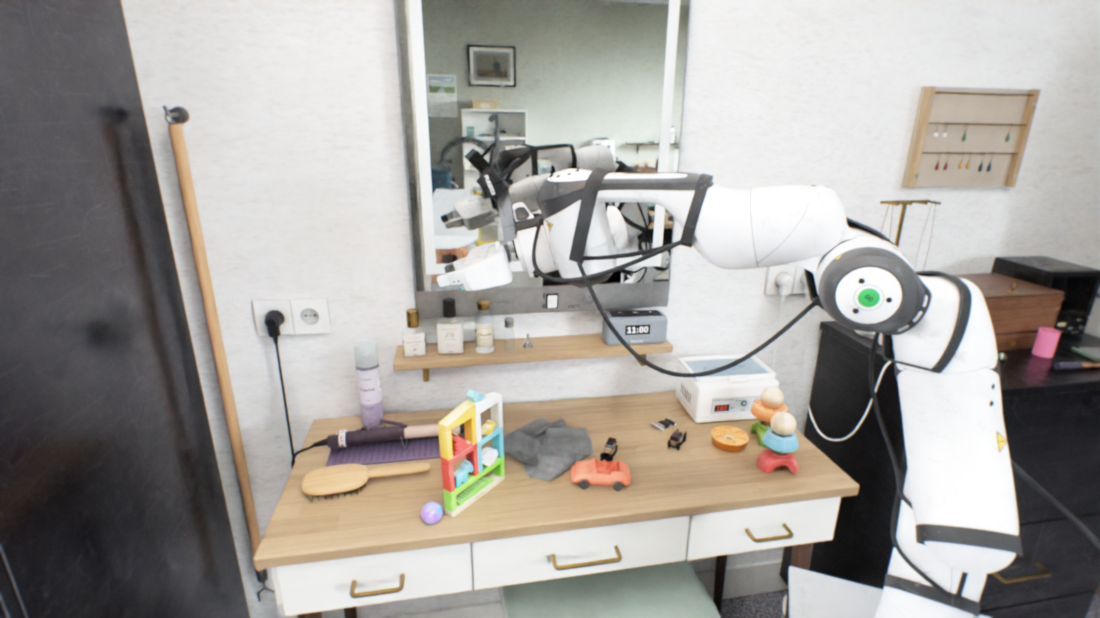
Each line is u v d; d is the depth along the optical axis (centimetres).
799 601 100.1
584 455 117.2
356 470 107.8
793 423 110.7
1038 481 125.3
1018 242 156.4
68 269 82.9
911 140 139.7
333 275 123.6
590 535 102.9
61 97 83.1
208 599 122.4
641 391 148.1
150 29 103.3
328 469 108.0
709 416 130.7
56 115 81.9
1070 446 123.7
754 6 122.7
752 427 127.2
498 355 126.1
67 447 80.8
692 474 112.9
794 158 135.7
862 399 136.9
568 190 81.0
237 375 126.4
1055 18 137.2
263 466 134.5
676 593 119.1
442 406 138.5
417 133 114.1
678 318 143.4
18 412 72.1
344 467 108.6
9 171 72.6
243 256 118.8
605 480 107.3
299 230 119.3
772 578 177.8
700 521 106.9
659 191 77.7
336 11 108.1
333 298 125.1
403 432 118.9
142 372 101.1
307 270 122.2
